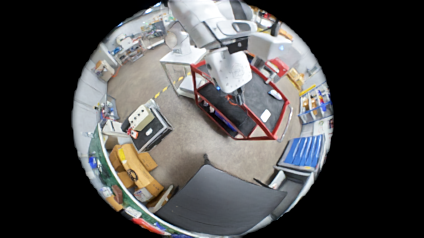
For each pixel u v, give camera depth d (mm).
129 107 1312
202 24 64
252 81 494
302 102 1308
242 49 79
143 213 191
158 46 2118
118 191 207
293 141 921
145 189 637
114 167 567
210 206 322
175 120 1246
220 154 1112
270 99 457
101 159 303
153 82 1476
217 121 1075
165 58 599
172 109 1297
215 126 1228
